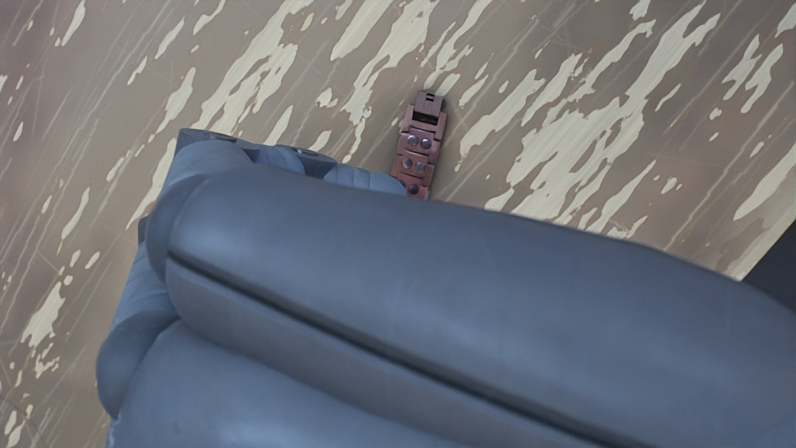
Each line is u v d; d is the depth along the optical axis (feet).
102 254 0.824
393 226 0.190
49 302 0.854
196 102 0.763
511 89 0.705
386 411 0.178
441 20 0.702
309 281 0.186
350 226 0.192
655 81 0.679
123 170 0.796
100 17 0.761
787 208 0.680
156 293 0.283
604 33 0.678
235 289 0.196
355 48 0.722
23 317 0.868
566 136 0.706
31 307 0.862
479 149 0.723
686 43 0.665
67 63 0.780
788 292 2.381
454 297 0.170
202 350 0.215
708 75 0.668
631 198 0.708
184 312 0.214
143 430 0.214
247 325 0.196
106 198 0.807
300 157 0.386
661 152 0.693
